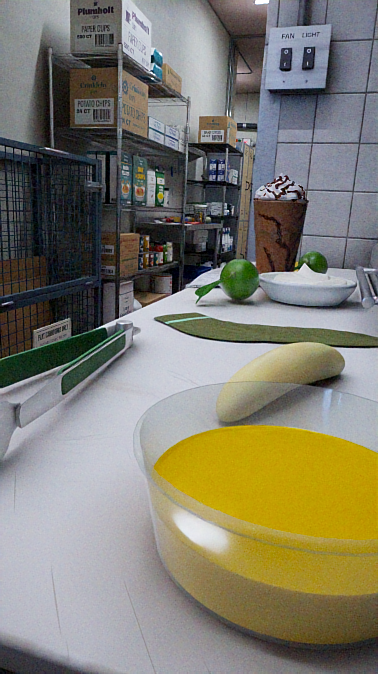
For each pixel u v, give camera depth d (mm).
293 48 1086
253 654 136
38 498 202
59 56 2665
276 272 753
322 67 1078
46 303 2655
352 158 1147
